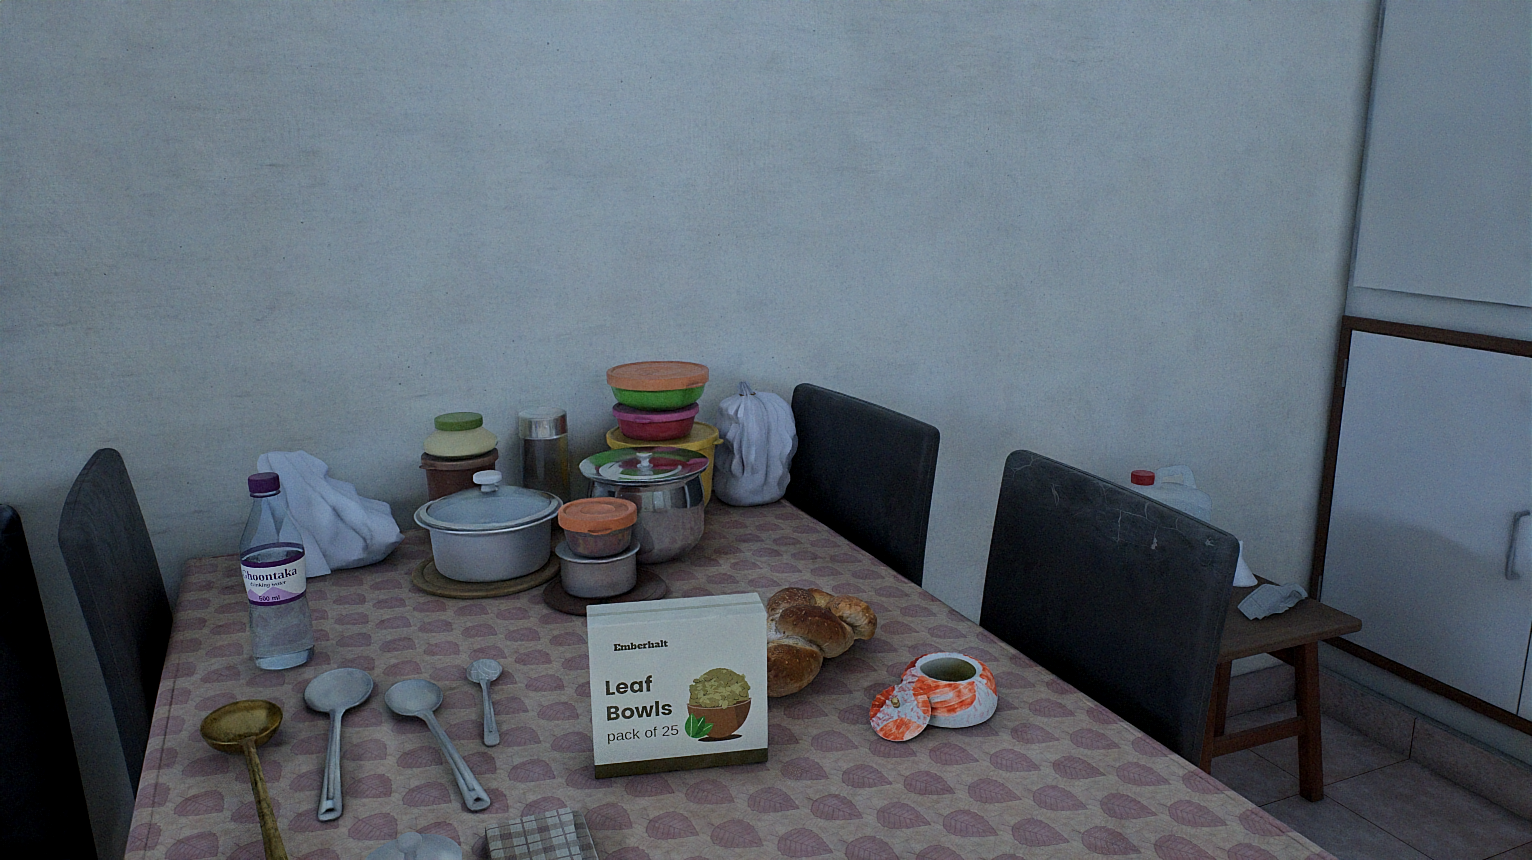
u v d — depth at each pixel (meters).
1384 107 2.343
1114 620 1.243
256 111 1.547
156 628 1.438
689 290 1.862
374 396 1.693
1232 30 2.206
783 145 1.874
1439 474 2.317
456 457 1.594
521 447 1.666
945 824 0.936
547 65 1.691
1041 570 1.370
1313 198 2.393
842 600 1.254
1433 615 2.363
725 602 1.021
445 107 1.645
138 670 1.230
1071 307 2.193
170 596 1.638
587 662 1.244
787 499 1.896
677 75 1.775
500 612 1.384
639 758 1.009
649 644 0.985
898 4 1.904
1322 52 2.314
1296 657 2.243
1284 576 2.617
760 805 0.966
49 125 1.454
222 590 1.462
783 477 1.810
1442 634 2.348
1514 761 2.238
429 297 1.695
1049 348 2.193
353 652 1.275
